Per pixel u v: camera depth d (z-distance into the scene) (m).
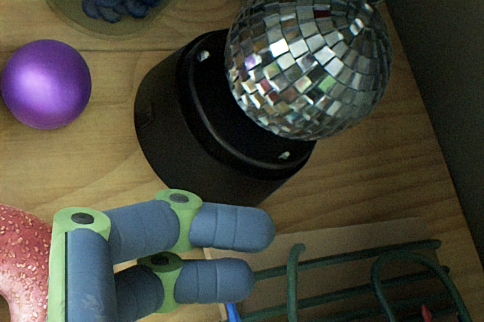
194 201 0.271
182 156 0.436
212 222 0.267
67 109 0.410
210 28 0.508
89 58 0.467
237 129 0.425
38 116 0.411
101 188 0.439
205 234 0.267
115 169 0.446
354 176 0.506
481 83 0.525
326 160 0.502
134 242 0.256
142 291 0.262
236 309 0.410
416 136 0.539
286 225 0.473
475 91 0.529
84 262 0.228
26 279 0.380
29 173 0.427
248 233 0.266
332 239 0.455
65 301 0.213
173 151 0.439
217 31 0.446
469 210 0.538
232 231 0.266
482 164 0.528
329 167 0.501
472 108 0.532
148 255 0.267
